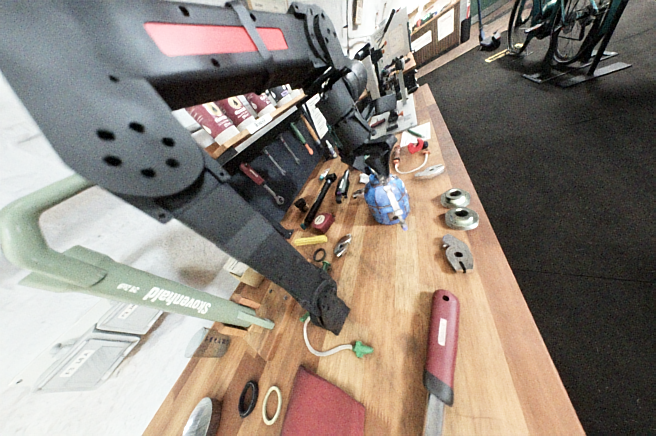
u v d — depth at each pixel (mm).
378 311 268
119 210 349
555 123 1172
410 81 1698
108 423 349
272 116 411
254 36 134
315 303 218
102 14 82
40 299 275
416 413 179
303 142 697
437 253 282
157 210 101
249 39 134
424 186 407
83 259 172
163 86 102
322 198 624
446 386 166
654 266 576
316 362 265
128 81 80
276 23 149
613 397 468
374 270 322
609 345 522
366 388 214
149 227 397
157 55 97
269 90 517
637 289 563
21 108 244
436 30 4081
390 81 699
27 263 138
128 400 374
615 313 554
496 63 2334
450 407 171
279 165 615
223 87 137
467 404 167
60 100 68
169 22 99
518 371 164
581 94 1225
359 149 285
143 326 324
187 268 472
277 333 321
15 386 247
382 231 379
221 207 129
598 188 801
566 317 599
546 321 616
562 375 529
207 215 122
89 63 72
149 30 94
